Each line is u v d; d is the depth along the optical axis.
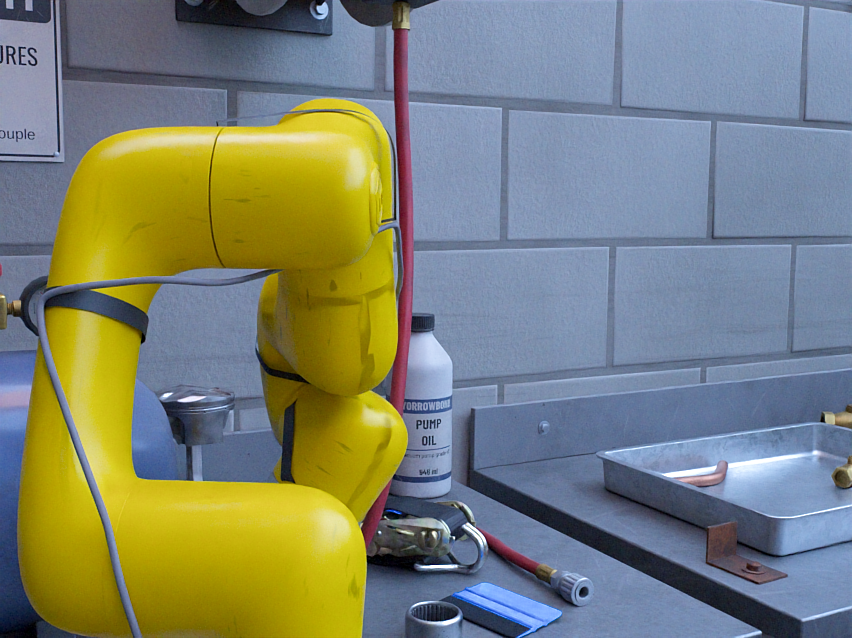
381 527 1.014
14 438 0.728
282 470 0.717
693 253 1.595
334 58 1.267
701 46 1.557
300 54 1.245
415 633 0.837
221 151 0.525
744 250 1.648
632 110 1.507
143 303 0.545
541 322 1.467
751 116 1.624
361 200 0.525
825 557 1.067
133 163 0.525
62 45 1.114
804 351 1.745
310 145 0.525
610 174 1.499
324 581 0.469
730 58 1.588
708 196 1.599
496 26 1.377
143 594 0.466
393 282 0.669
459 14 1.347
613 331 1.535
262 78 1.225
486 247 1.409
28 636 0.817
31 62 1.096
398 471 1.263
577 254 1.485
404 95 0.880
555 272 1.469
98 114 1.139
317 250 0.531
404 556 1.036
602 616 0.907
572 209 1.472
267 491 0.490
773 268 1.685
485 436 1.411
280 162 0.520
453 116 1.360
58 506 0.476
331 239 0.526
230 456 1.232
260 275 0.566
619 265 1.526
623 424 1.530
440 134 1.353
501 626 0.874
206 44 1.188
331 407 0.708
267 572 0.463
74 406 0.493
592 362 1.521
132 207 0.521
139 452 0.779
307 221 0.520
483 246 1.406
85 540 0.470
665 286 1.574
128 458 0.524
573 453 1.490
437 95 1.346
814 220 1.719
